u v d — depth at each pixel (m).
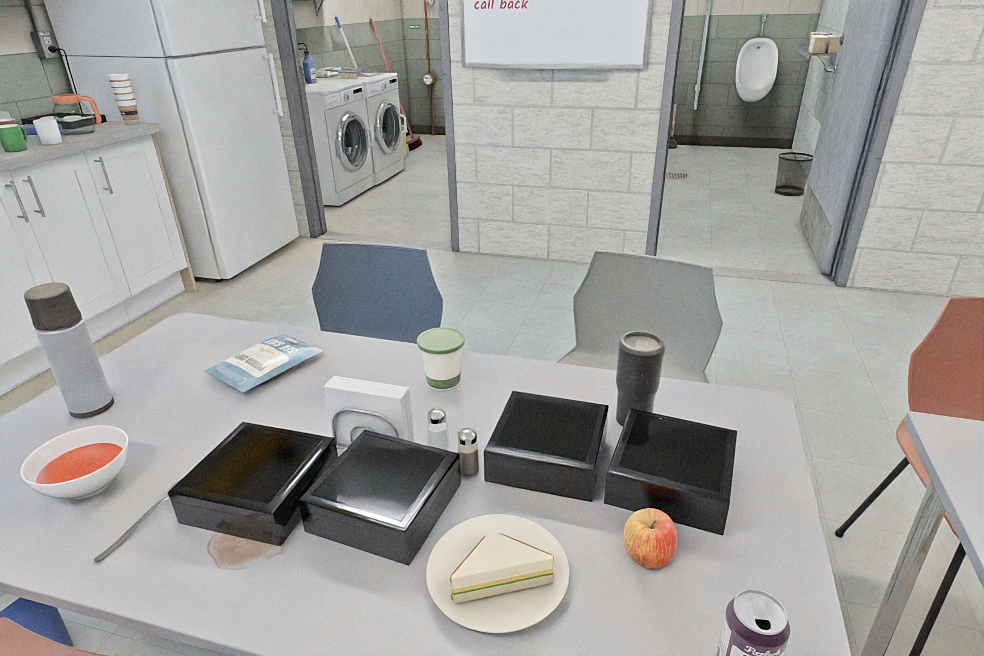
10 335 2.574
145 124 3.070
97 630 1.643
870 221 3.244
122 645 1.603
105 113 3.268
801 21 5.848
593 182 3.555
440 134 7.325
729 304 3.259
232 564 0.907
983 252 3.167
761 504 0.995
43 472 1.036
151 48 3.020
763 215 4.523
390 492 0.930
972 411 1.566
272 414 1.231
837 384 2.588
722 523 0.925
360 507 0.904
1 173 2.460
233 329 1.550
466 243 3.961
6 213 2.501
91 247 2.876
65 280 2.765
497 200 3.770
